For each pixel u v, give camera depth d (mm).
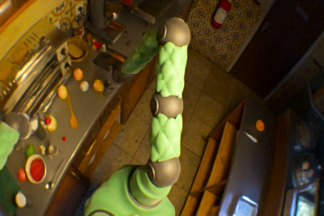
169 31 458
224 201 925
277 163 1072
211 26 2344
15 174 642
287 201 782
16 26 606
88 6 1192
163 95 496
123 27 1247
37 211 615
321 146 2029
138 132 1936
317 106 1731
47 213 716
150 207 626
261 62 2321
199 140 2091
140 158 1815
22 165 683
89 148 1065
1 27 387
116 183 656
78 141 861
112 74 831
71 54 1027
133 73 722
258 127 1194
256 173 1061
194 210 1590
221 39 2412
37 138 783
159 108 498
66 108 917
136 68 680
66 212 1046
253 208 930
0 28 383
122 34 1285
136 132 1930
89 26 1175
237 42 2308
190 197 1643
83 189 1299
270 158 1147
